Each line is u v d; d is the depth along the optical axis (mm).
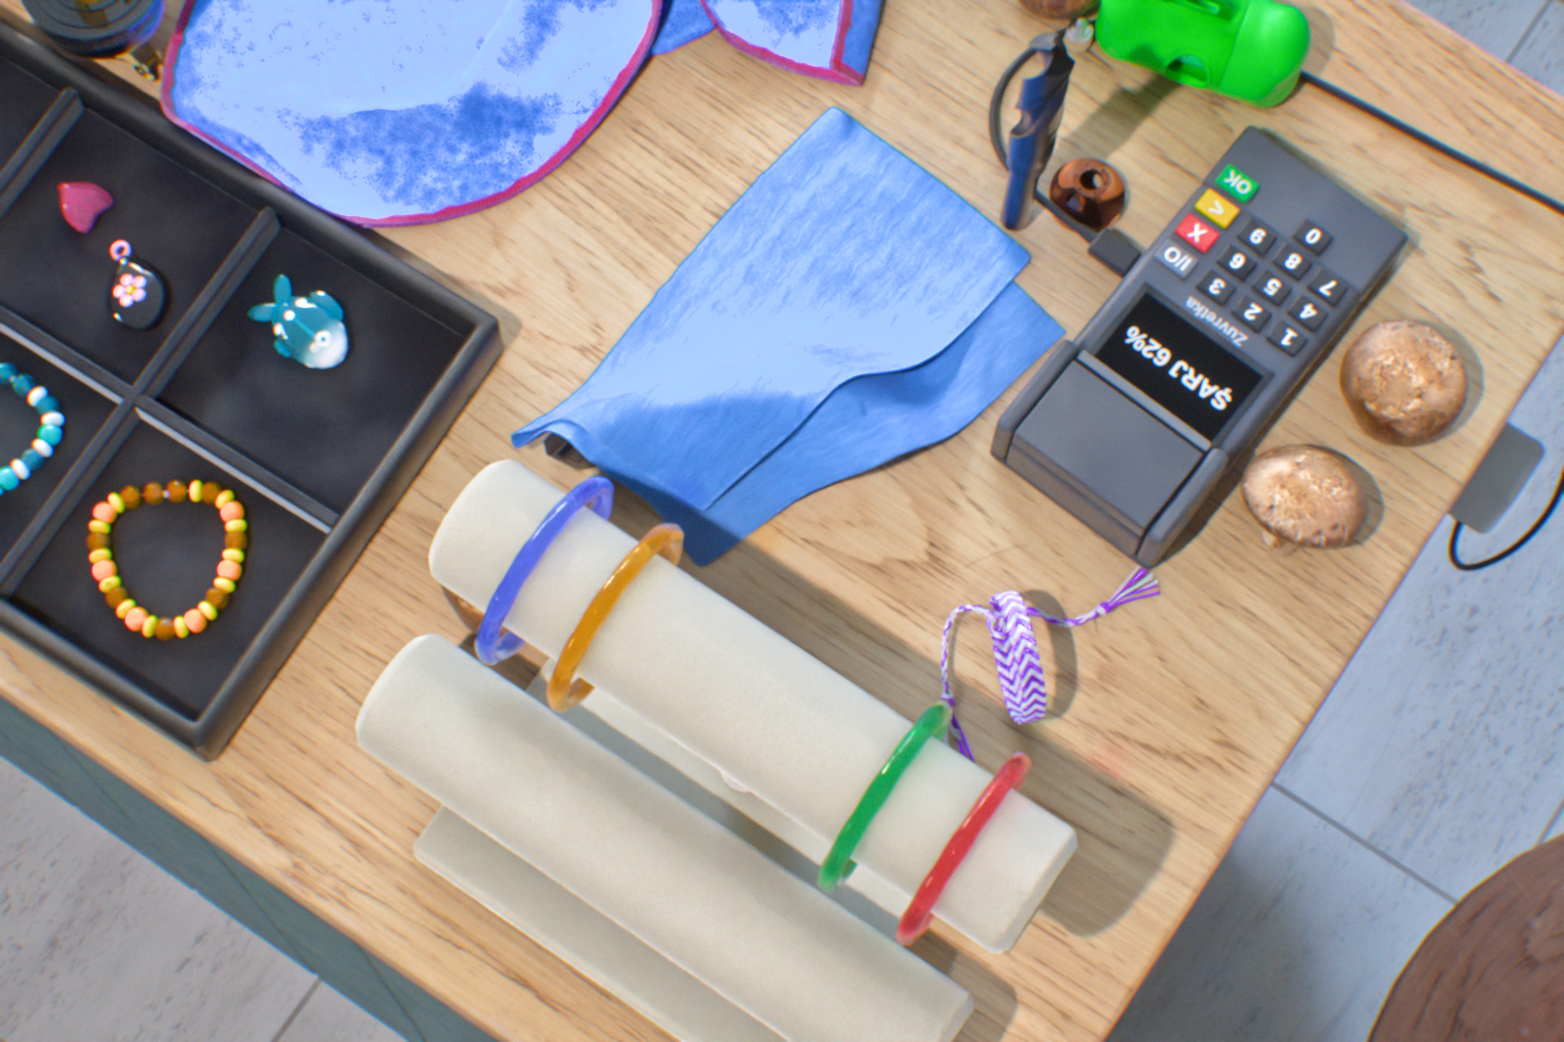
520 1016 1145
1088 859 1165
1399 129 1251
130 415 1188
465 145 1234
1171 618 1193
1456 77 1261
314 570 1162
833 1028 1080
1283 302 1208
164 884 2063
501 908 1143
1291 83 1240
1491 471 1360
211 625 1178
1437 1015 1511
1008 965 1153
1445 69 1262
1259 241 1213
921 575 1196
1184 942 2062
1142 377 1197
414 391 1206
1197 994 2052
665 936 1095
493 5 1262
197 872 1797
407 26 1258
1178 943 2062
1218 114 1255
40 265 1219
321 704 1178
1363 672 2118
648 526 1201
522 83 1240
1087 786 1173
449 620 1188
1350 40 1265
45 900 2059
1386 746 2103
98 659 1173
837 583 1195
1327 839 2084
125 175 1231
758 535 1200
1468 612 2132
